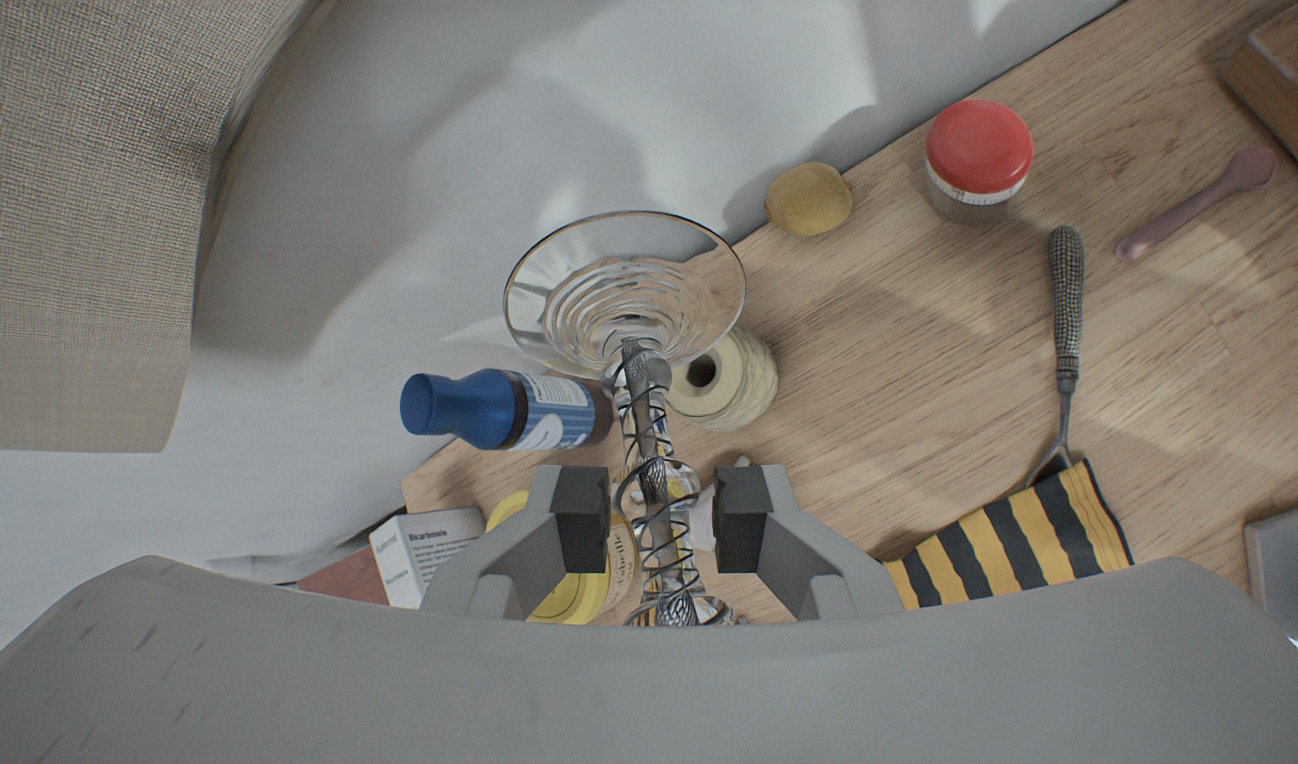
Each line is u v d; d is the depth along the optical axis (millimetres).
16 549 278
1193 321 197
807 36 219
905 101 296
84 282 90
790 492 93
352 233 221
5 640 477
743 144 285
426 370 374
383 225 227
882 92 280
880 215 300
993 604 55
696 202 323
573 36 178
